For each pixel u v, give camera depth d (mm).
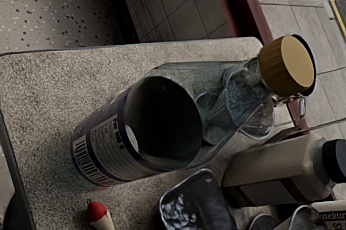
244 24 1086
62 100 434
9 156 381
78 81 457
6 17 1186
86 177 338
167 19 1262
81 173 338
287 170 468
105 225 399
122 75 506
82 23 1379
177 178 513
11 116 389
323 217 610
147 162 259
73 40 1328
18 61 413
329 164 440
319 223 554
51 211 385
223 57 676
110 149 279
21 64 415
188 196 514
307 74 188
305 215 551
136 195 460
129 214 445
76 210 403
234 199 564
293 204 621
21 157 383
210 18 1109
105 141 281
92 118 314
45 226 377
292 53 184
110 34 1452
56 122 420
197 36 1167
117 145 269
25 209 374
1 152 1047
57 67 443
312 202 709
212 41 669
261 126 546
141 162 263
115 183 332
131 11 1415
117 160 280
